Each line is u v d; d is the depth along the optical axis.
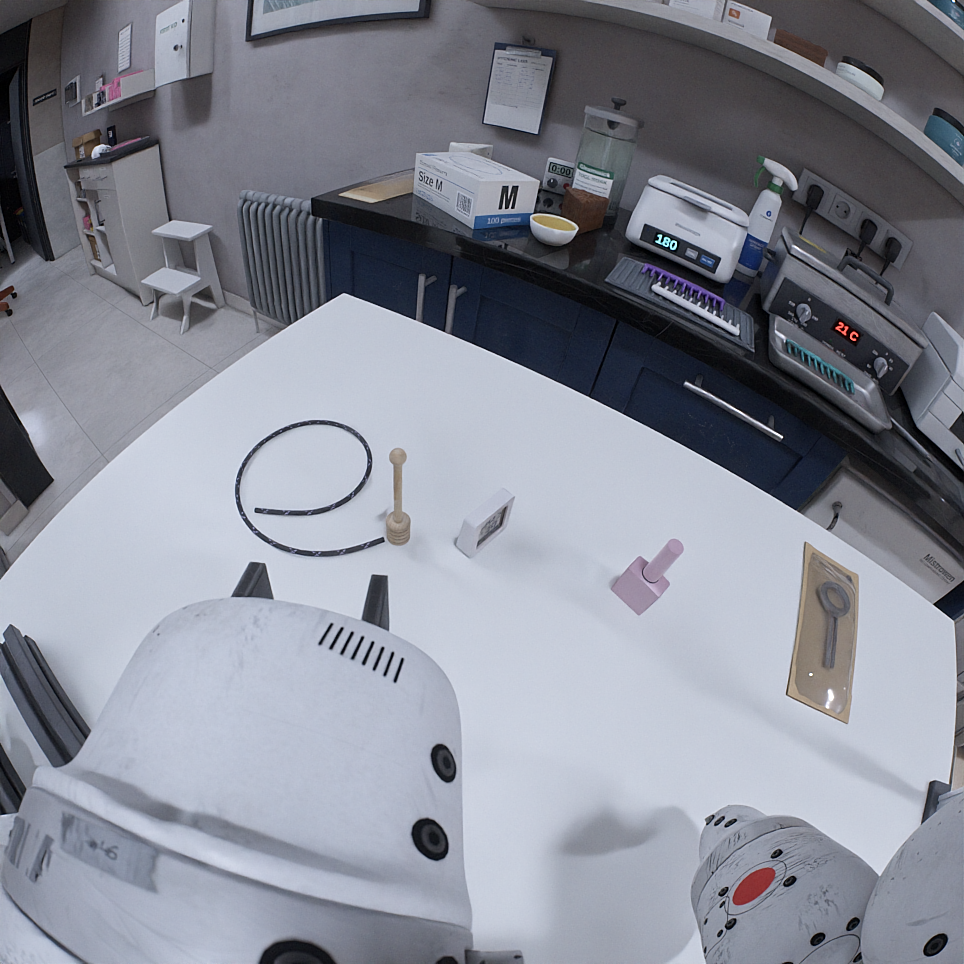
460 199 0.659
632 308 0.586
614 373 0.694
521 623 0.352
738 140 0.666
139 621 0.297
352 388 0.498
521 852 0.238
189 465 0.403
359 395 0.492
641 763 0.285
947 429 0.485
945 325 0.474
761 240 0.715
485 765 0.278
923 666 0.338
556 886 0.221
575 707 0.312
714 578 0.399
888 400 0.583
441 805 0.059
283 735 0.054
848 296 0.524
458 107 0.918
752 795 0.264
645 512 0.440
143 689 0.056
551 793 0.268
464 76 0.844
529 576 0.380
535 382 0.544
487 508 0.359
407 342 0.565
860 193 0.571
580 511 0.430
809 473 0.597
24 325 1.839
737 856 0.130
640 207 0.681
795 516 0.466
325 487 0.410
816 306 0.568
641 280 0.617
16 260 2.570
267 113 1.147
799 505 0.641
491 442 0.472
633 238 0.706
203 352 1.764
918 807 0.217
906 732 0.284
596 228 0.753
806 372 0.509
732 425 0.640
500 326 0.757
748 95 0.577
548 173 0.861
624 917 0.202
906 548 0.567
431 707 0.074
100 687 0.253
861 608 0.389
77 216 1.846
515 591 0.370
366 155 1.137
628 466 0.477
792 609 0.383
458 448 0.461
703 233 0.648
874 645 0.358
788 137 0.593
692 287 0.624
